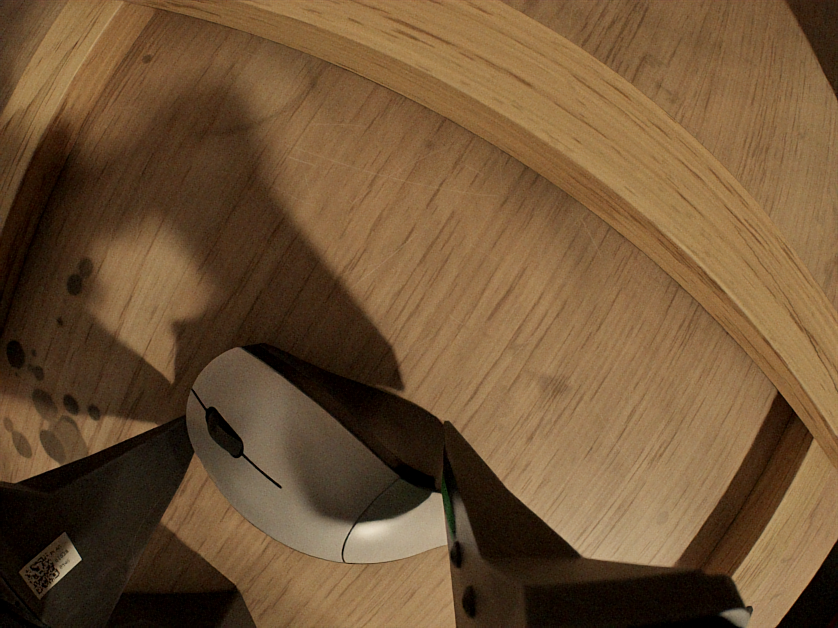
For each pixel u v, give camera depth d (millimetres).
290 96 117
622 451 123
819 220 98
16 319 138
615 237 113
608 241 114
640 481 123
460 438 98
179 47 117
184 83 119
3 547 65
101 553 91
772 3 81
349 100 115
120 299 132
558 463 126
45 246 132
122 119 122
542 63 76
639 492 124
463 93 81
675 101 102
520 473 127
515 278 119
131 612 134
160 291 130
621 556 128
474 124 92
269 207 123
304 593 142
